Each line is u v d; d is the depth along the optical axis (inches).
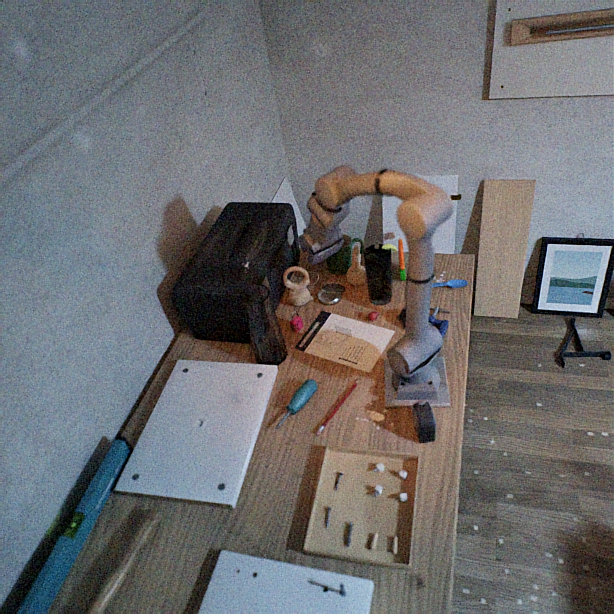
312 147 86.65
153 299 54.44
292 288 57.64
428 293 40.54
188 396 50.69
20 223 37.83
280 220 58.64
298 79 79.75
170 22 53.90
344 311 57.26
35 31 37.91
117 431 50.24
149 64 51.02
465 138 79.60
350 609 35.47
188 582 38.89
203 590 38.34
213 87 63.40
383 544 38.80
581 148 76.51
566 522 68.02
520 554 66.00
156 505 43.70
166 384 52.17
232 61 67.67
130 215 49.84
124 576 38.92
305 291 57.86
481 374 86.59
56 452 42.80
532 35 67.10
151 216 53.09
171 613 37.50
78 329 44.23
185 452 46.18
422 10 69.70
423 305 41.18
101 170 45.57
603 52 67.18
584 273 88.24
